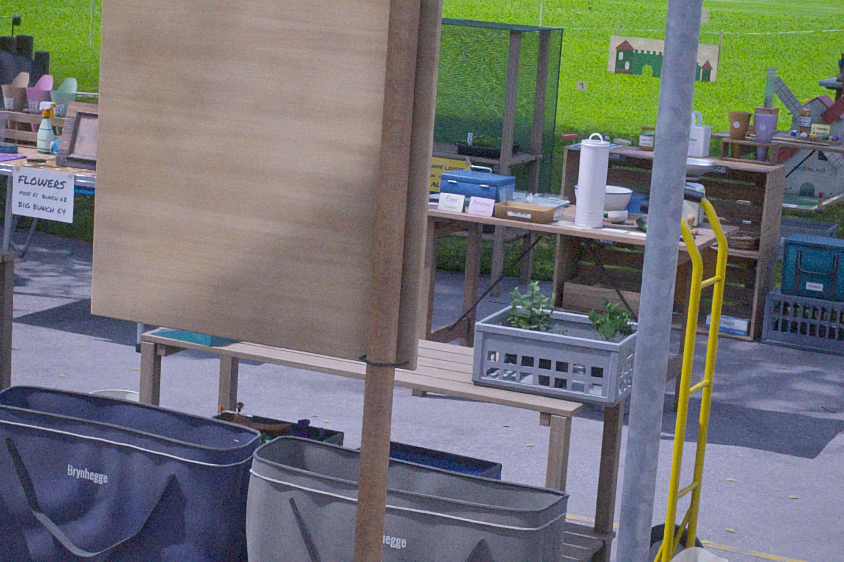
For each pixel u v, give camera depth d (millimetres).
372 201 2486
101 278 2683
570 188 8968
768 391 7681
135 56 2605
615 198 7096
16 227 10212
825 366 8224
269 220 2555
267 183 2548
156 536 4469
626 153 8738
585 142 6808
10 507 4642
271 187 2546
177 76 2582
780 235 10850
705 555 4487
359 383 7326
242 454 4449
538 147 9476
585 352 4809
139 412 4700
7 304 6032
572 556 5036
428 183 2453
